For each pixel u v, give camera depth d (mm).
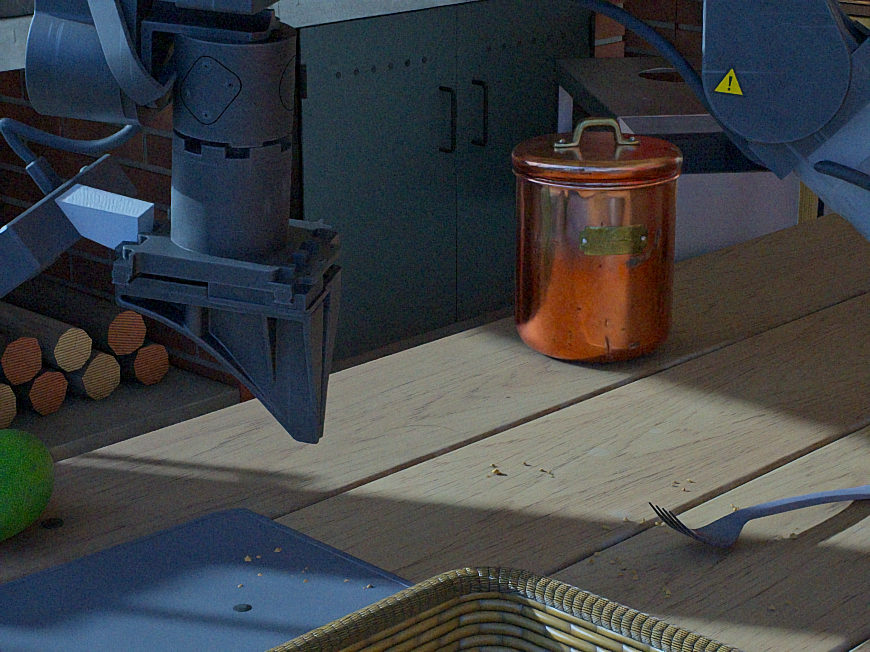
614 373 1421
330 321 956
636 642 842
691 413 1339
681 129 3358
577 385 1396
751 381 1404
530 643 886
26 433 1145
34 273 907
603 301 1413
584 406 1353
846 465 1246
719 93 831
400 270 3765
